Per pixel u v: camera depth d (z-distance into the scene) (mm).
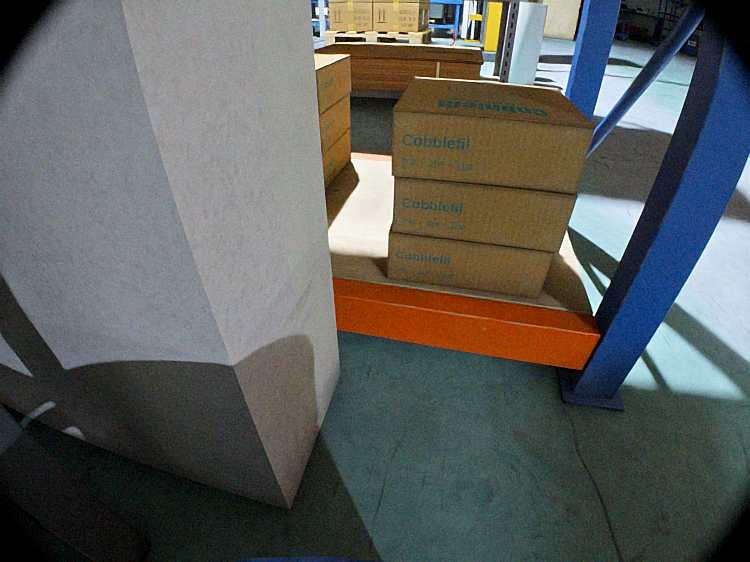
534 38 2205
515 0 1383
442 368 571
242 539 383
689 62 6078
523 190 423
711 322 645
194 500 413
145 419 348
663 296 399
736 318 652
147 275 212
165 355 262
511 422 498
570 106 434
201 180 190
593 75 699
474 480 438
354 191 781
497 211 447
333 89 716
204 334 234
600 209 994
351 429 491
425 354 592
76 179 179
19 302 275
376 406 518
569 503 411
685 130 316
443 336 521
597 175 1188
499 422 499
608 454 457
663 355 586
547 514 403
